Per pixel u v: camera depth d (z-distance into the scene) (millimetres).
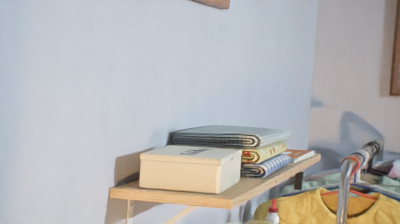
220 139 1490
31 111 1039
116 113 1296
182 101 1597
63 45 1107
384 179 2294
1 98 969
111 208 1309
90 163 1220
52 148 1102
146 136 1429
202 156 1288
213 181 1263
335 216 2043
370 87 2874
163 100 1495
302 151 1913
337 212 1969
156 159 1287
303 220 2071
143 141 1417
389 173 2515
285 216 2085
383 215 2005
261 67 2193
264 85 2244
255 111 2170
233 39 1908
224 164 1282
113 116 1286
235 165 1372
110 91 1267
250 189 1334
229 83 1907
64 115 1127
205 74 1724
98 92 1226
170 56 1511
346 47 2897
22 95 1015
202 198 1239
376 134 2873
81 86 1170
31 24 1021
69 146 1149
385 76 2855
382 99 2862
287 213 2084
